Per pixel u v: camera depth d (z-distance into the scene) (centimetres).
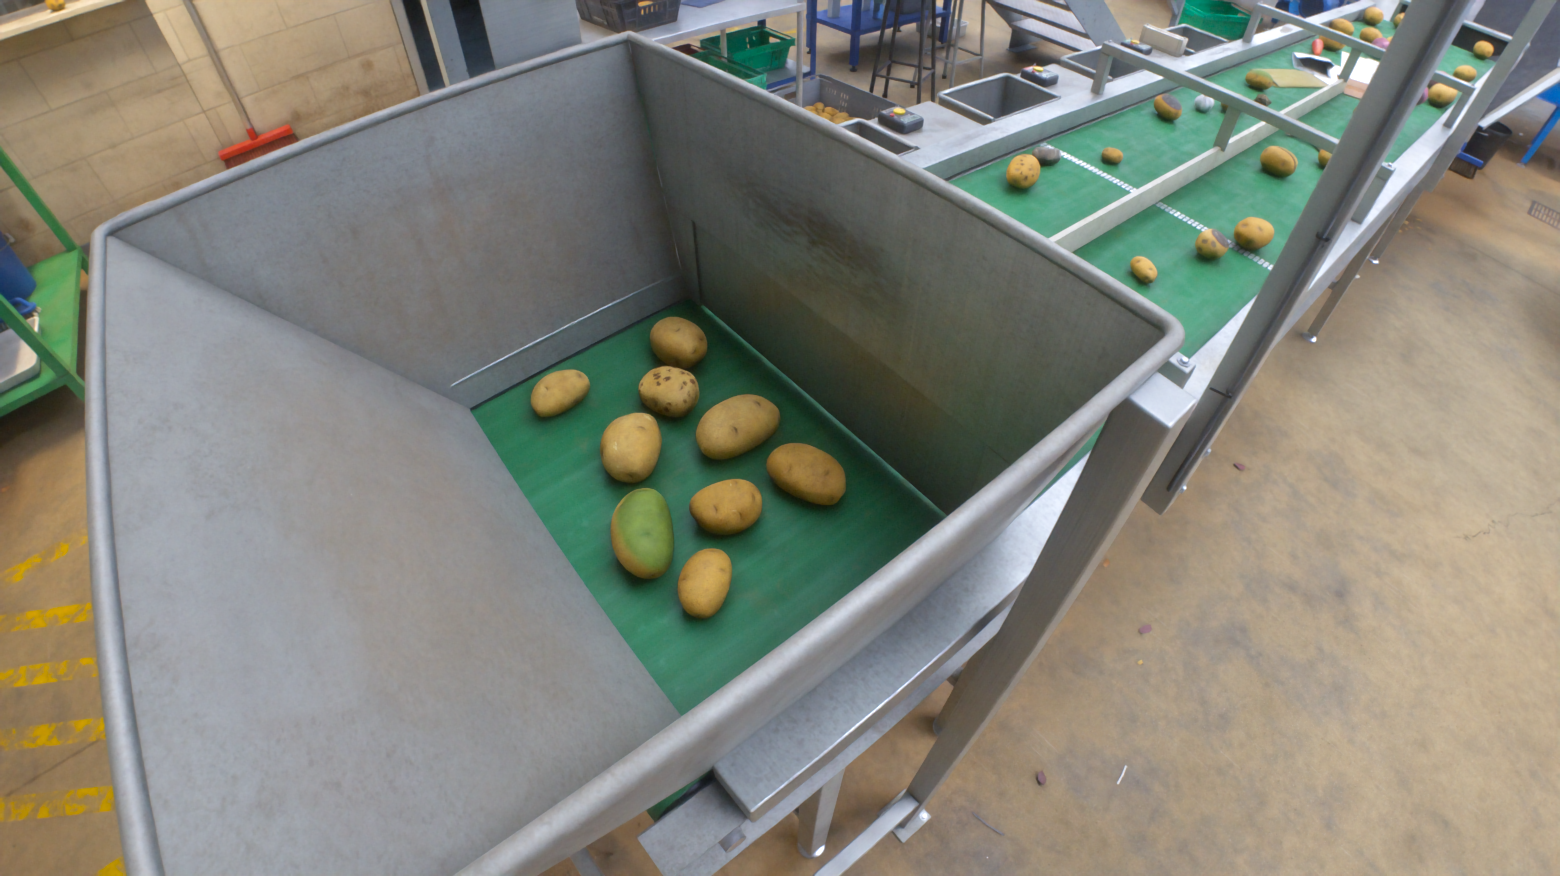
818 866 127.5
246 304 66.1
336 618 42.6
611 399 92.5
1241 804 132.3
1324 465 193.6
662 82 80.1
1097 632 160.0
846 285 72.7
